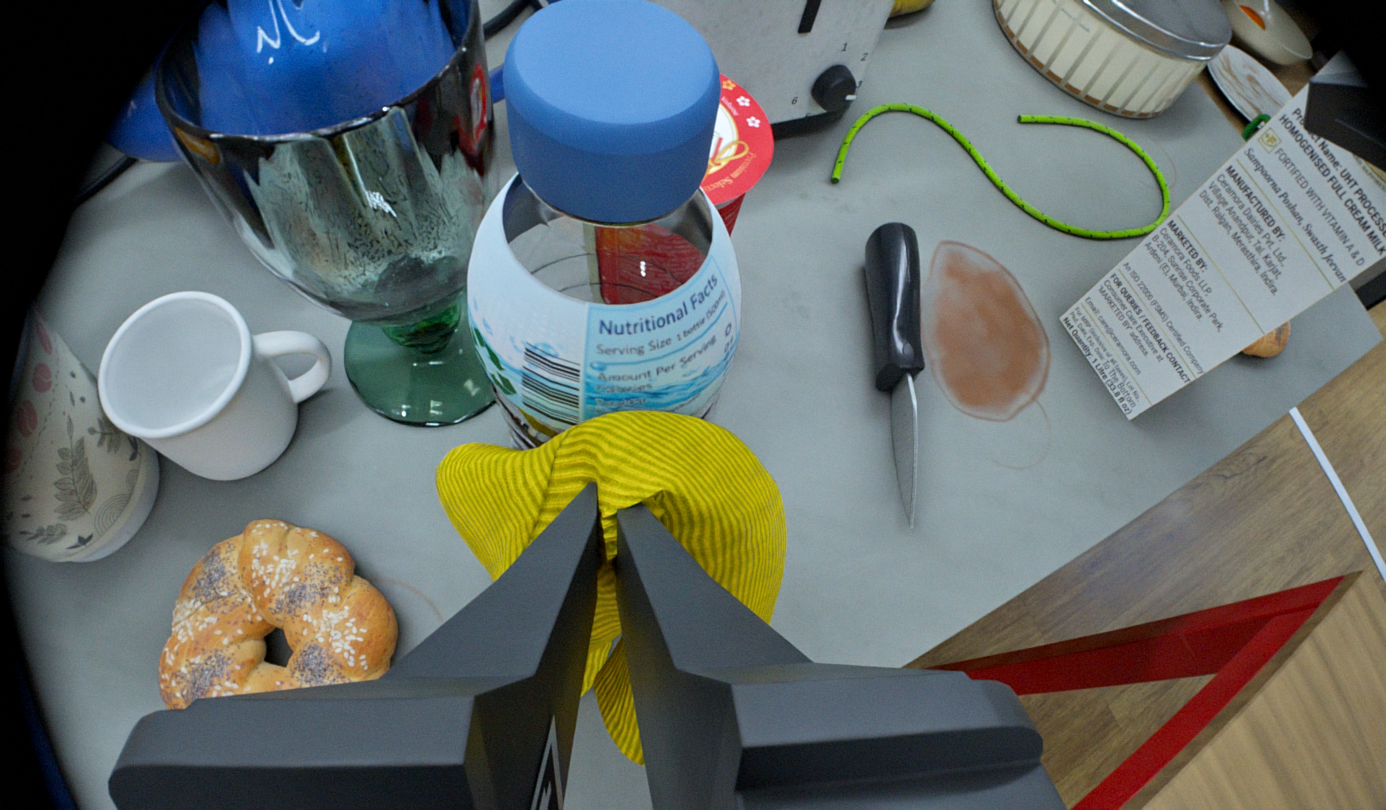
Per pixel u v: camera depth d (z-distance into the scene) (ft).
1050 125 1.413
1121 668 1.825
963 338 1.162
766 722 0.168
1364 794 1.049
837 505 1.014
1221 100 2.604
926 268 1.194
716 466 0.430
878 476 1.045
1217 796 0.982
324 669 0.717
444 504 0.527
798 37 0.983
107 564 0.765
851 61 1.092
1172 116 1.554
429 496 0.888
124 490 0.722
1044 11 1.362
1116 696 4.323
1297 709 1.066
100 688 0.721
